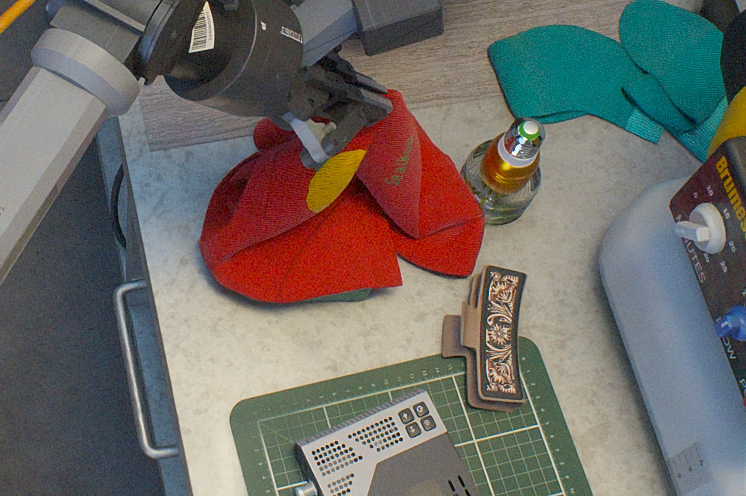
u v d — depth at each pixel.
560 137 1.126
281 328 1.041
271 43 0.783
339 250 1.032
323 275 1.024
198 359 1.027
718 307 0.864
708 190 0.852
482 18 1.174
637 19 1.177
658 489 0.998
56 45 0.663
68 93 0.664
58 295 1.966
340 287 1.020
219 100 0.790
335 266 1.027
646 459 1.008
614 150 1.123
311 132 0.824
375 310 1.051
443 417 1.013
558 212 1.095
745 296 0.829
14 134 0.655
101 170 2.058
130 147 1.105
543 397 1.023
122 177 1.731
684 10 1.181
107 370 1.919
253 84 0.786
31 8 2.181
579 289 1.066
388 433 0.994
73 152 0.657
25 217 0.642
